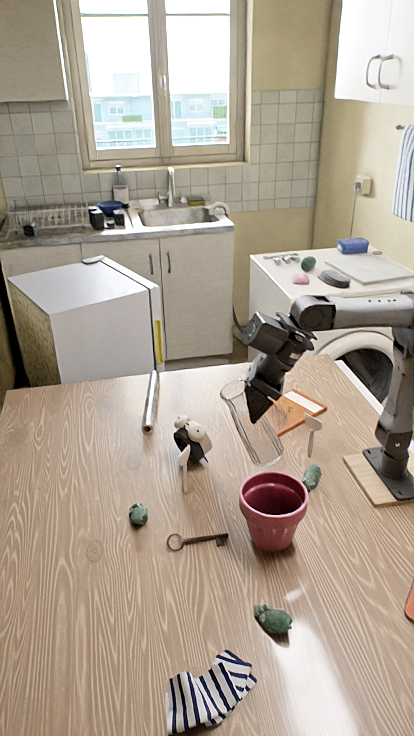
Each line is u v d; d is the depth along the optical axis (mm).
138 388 1710
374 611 999
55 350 1931
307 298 1040
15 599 1036
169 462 1387
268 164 3252
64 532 1184
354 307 1033
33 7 2384
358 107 2753
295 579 1064
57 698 871
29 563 1111
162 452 1423
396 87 1856
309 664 913
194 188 3229
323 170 3252
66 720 842
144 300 2068
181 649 941
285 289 2041
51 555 1128
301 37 2957
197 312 2999
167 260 2814
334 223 3192
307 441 1453
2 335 2786
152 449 1435
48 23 2424
